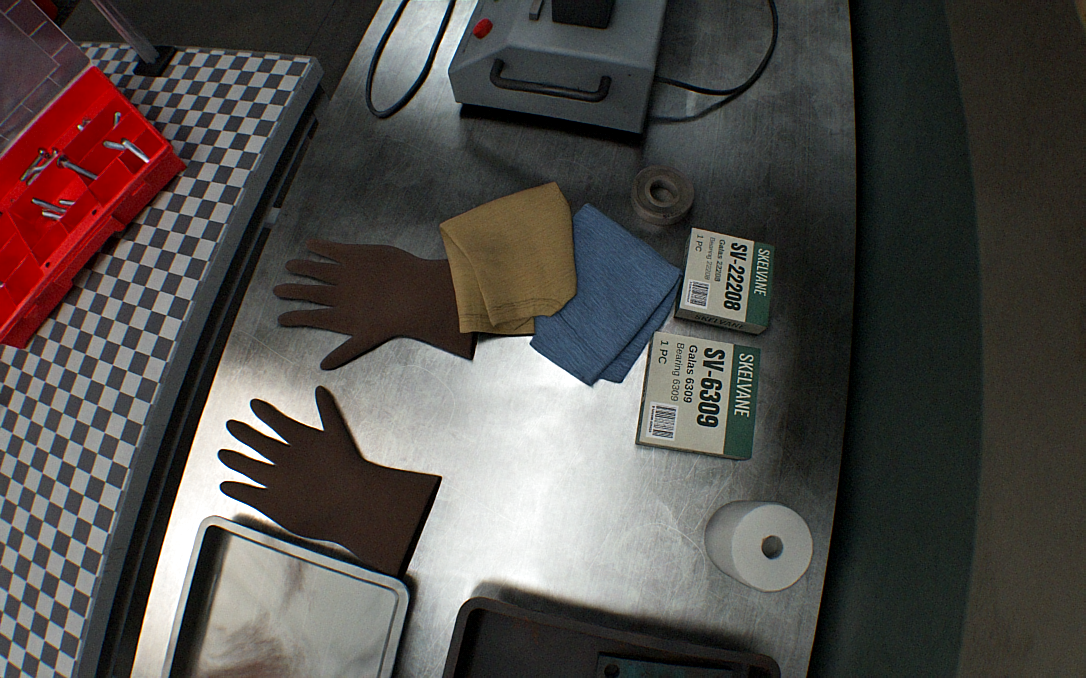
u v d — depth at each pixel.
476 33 0.576
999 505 0.303
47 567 0.523
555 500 0.526
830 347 0.566
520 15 0.552
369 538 0.494
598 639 0.483
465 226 0.598
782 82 0.677
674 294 0.577
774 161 0.638
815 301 0.582
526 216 0.608
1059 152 0.299
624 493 0.527
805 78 0.679
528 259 0.585
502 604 0.452
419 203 0.630
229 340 0.584
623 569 0.505
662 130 0.654
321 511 0.511
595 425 0.548
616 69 0.541
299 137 0.772
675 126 0.655
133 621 1.233
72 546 0.532
